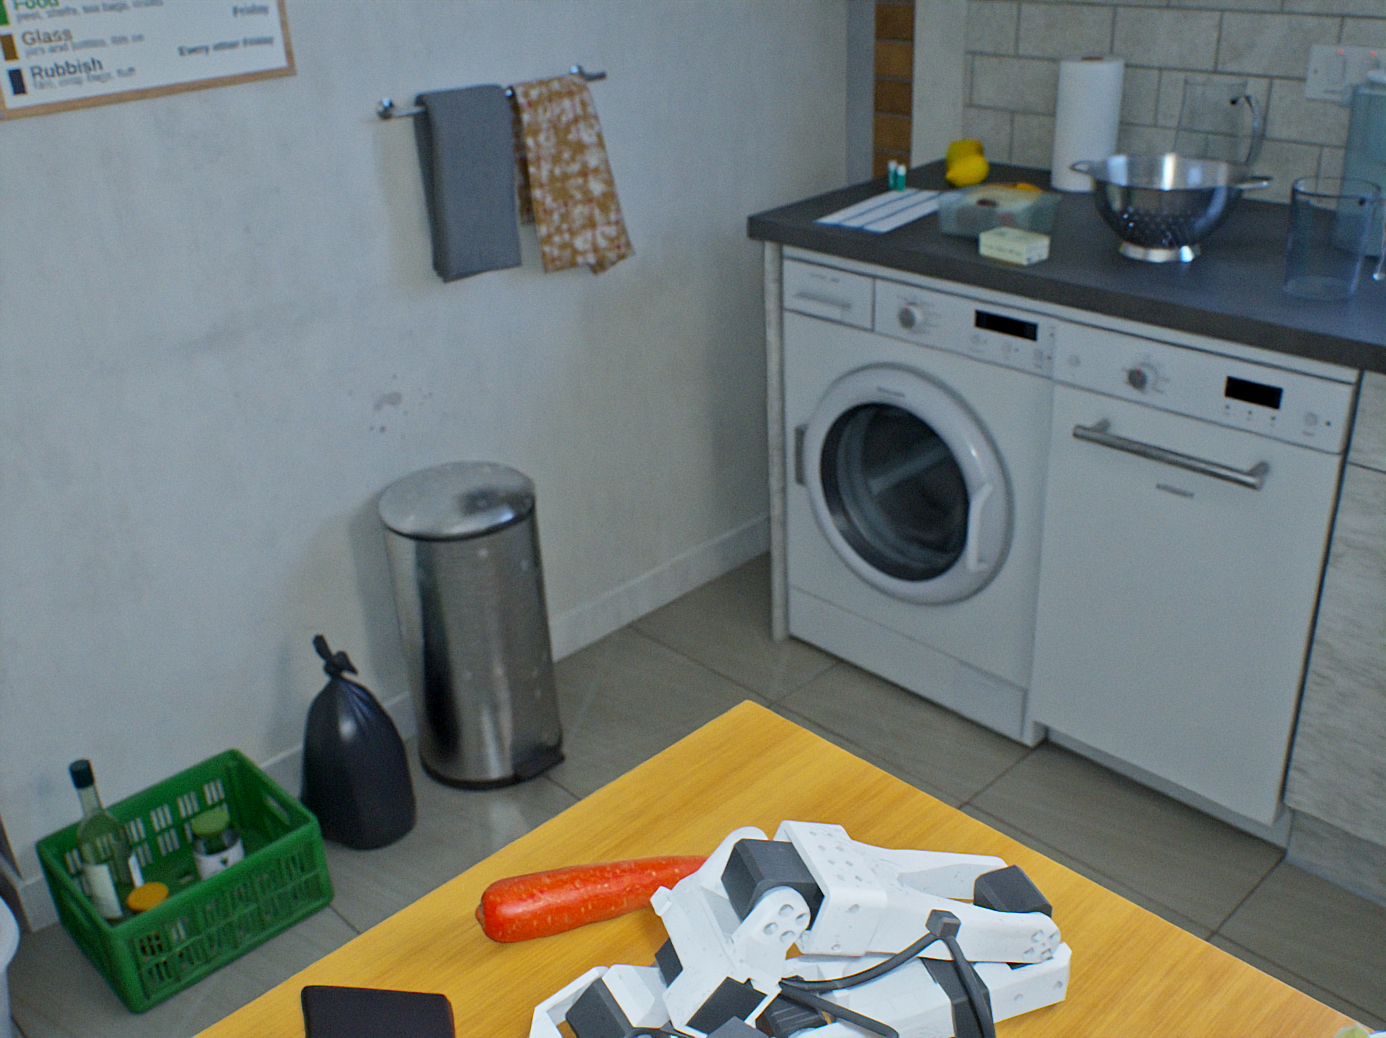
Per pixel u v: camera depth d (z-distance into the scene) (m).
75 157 1.864
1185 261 2.039
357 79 2.123
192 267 2.026
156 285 1.996
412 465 2.416
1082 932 0.827
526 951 0.835
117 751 2.175
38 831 2.120
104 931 1.911
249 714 2.330
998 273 2.061
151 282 1.989
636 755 2.502
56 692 2.073
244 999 2.007
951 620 2.473
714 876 0.587
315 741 2.221
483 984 0.812
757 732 1.029
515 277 2.453
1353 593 1.864
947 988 0.610
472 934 0.850
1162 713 2.154
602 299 2.615
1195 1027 0.758
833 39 2.853
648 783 0.979
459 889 0.888
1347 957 1.980
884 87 2.854
